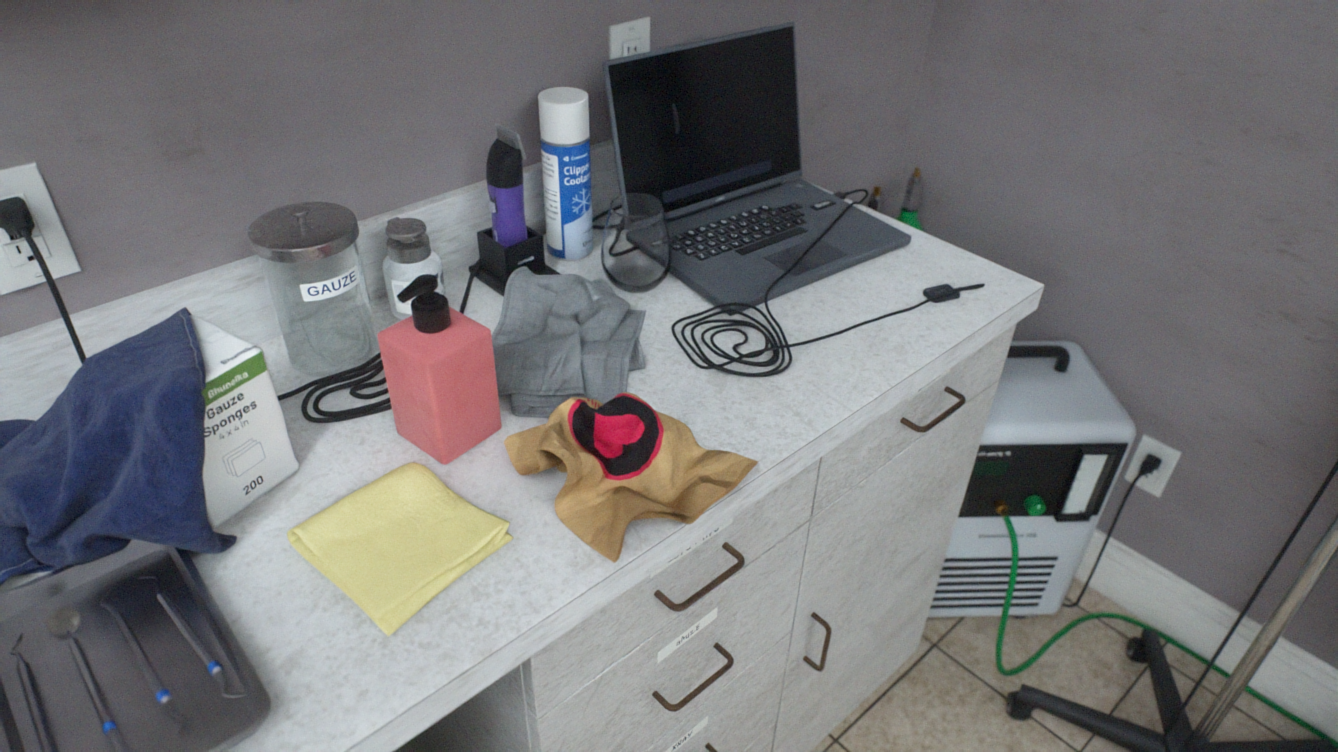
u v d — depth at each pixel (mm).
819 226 1282
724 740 1225
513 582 782
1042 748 1648
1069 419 1515
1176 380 1640
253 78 930
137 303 937
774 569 1077
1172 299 1587
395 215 1100
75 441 737
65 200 865
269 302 1038
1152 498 1770
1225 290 1516
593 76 1229
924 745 1647
